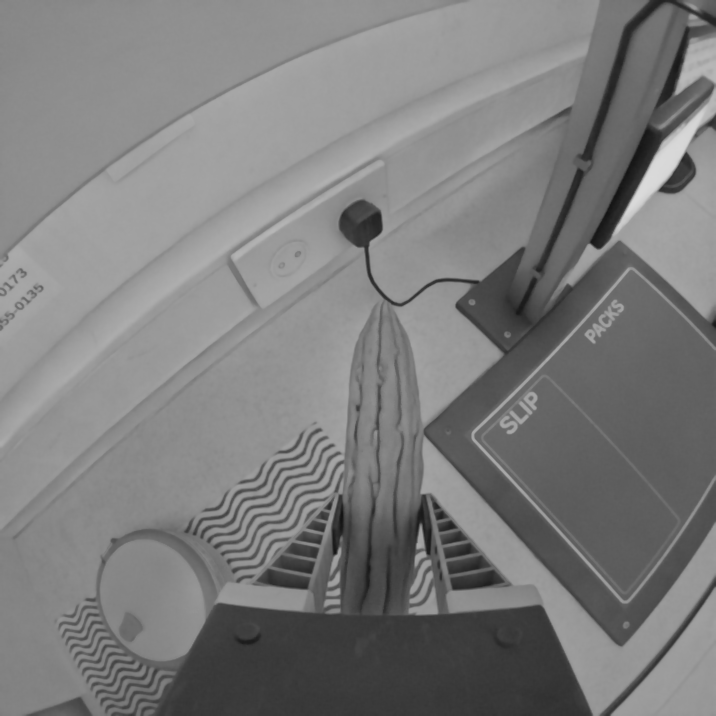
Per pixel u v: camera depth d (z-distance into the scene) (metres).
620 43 0.160
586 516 0.372
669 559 0.333
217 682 0.063
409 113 0.376
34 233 0.234
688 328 0.437
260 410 0.478
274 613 0.087
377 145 0.358
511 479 0.400
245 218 0.337
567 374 0.438
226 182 0.328
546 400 0.429
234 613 0.086
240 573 0.402
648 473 0.377
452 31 0.335
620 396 0.418
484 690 0.060
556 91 0.454
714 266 0.482
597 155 0.243
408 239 0.554
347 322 0.512
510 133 0.467
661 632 0.308
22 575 0.403
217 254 0.325
